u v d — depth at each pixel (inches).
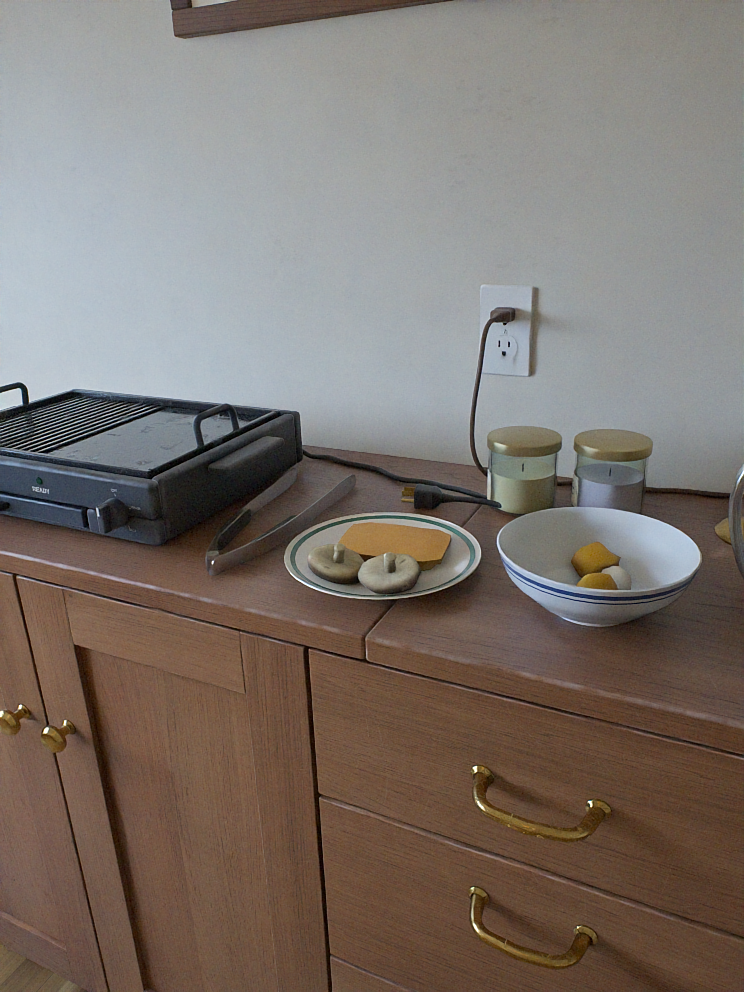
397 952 30.47
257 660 28.18
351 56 37.06
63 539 33.54
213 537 31.34
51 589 32.12
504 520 34.01
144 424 39.45
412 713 25.79
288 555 29.90
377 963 31.27
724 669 23.08
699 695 21.95
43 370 53.80
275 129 40.06
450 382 40.69
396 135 37.43
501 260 37.31
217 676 29.46
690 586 27.91
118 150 44.75
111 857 37.48
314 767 29.08
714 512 34.13
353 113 37.98
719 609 26.34
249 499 37.33
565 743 23.50
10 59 45.86
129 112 43.54
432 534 30.54
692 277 33.93
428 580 28.22
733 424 35.29
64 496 32.88
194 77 41.04
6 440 37.26
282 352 44.64
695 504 35.05
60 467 32.67
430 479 39.16
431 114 36.37
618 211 34.31
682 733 21.56
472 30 34.35
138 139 43.90
